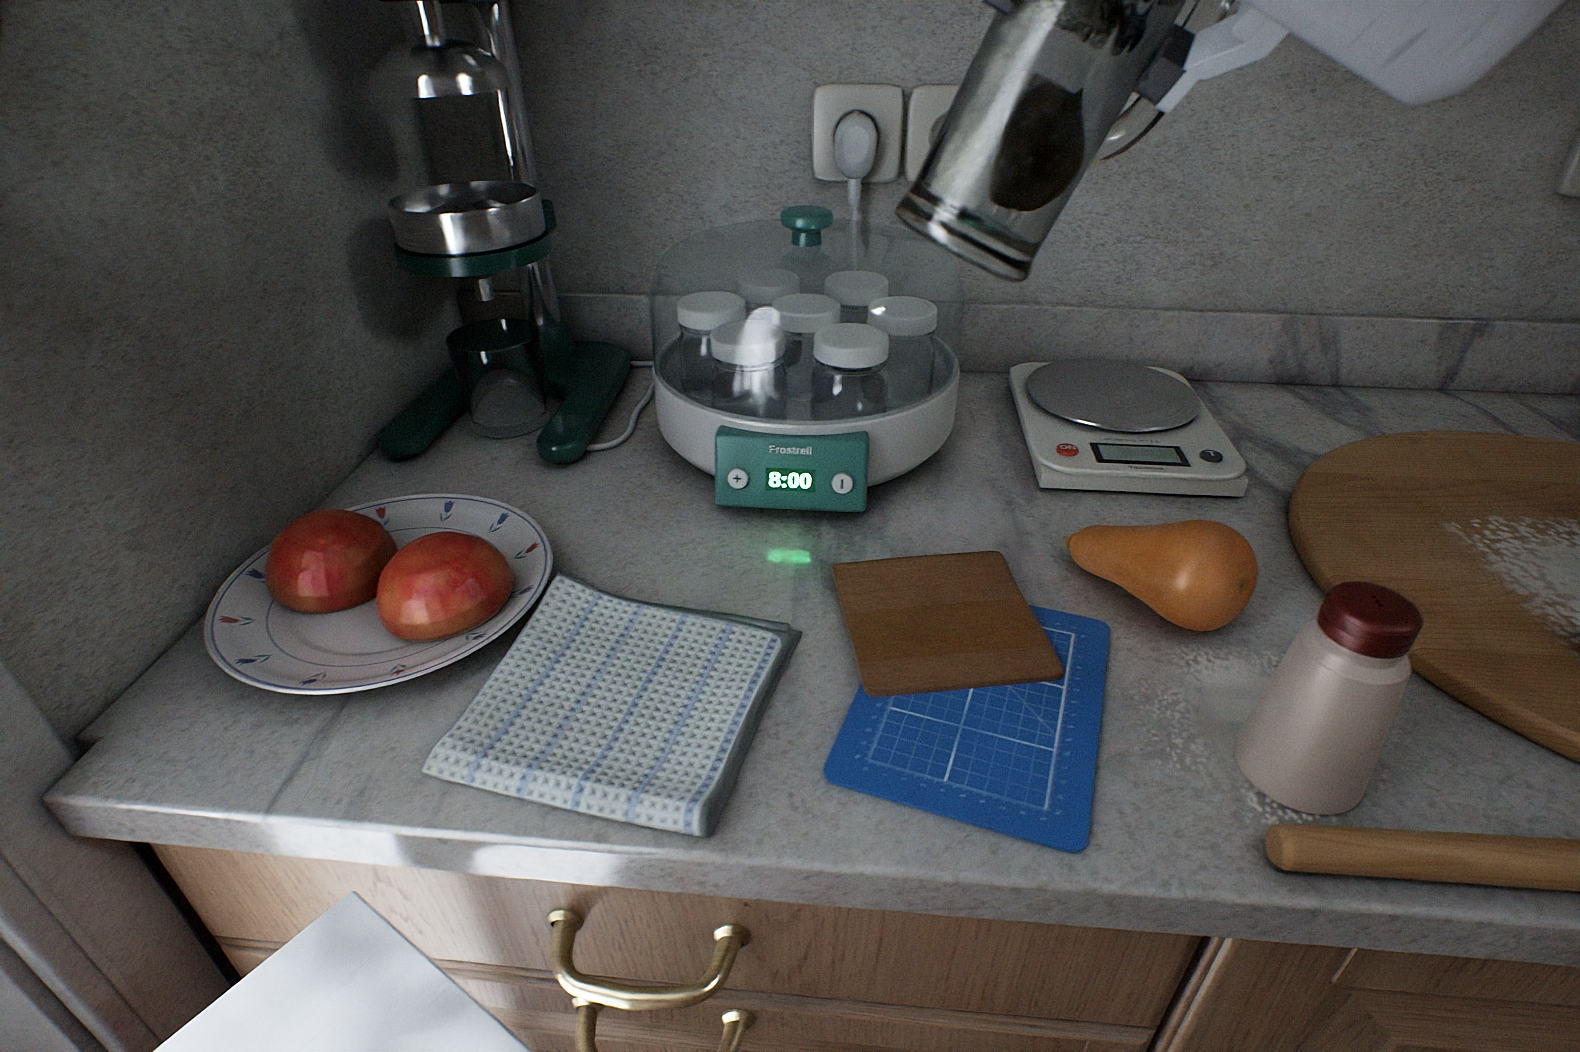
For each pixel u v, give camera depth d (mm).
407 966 383
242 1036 358
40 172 430
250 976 379
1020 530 624
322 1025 361
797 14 716
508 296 869
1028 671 489
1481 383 816
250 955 545
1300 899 376
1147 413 714
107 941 476
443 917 494
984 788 425
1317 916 377
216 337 553
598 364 828
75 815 433
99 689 479
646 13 727
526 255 660
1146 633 527
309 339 647
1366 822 409
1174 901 381
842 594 552
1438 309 795
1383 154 729
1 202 412
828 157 765
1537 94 693
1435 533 588
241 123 565
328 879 484
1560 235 749
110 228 471
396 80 580
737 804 423
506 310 877
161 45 499
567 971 450
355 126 689
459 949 513
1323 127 722
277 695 487
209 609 519
